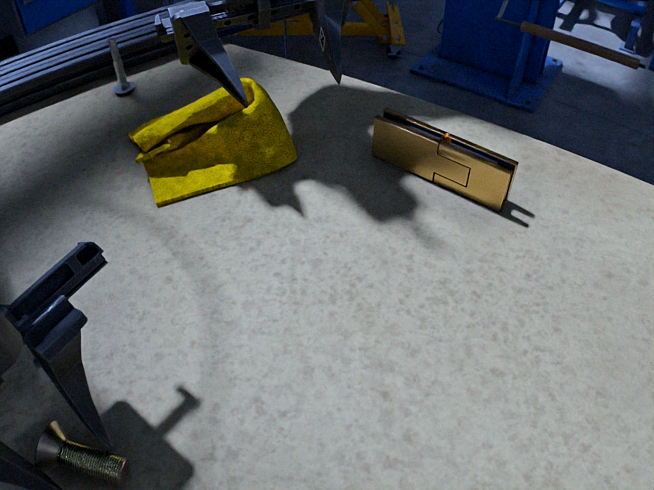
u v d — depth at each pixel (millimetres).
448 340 327
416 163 434
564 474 262
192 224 403
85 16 2102
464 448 277
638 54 2593
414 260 375
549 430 281
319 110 514
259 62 590
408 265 372
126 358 319
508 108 2130
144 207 417
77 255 260
